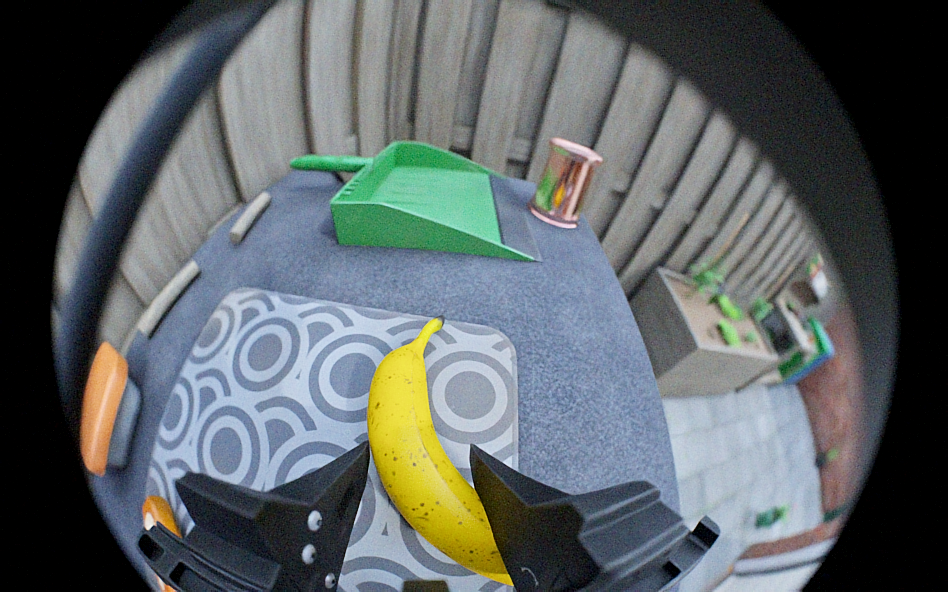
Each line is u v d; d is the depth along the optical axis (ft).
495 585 0.248
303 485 0.168
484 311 0.633
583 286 0.776
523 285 0.723
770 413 4.256
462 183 1.128
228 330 0.437
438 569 0.259
